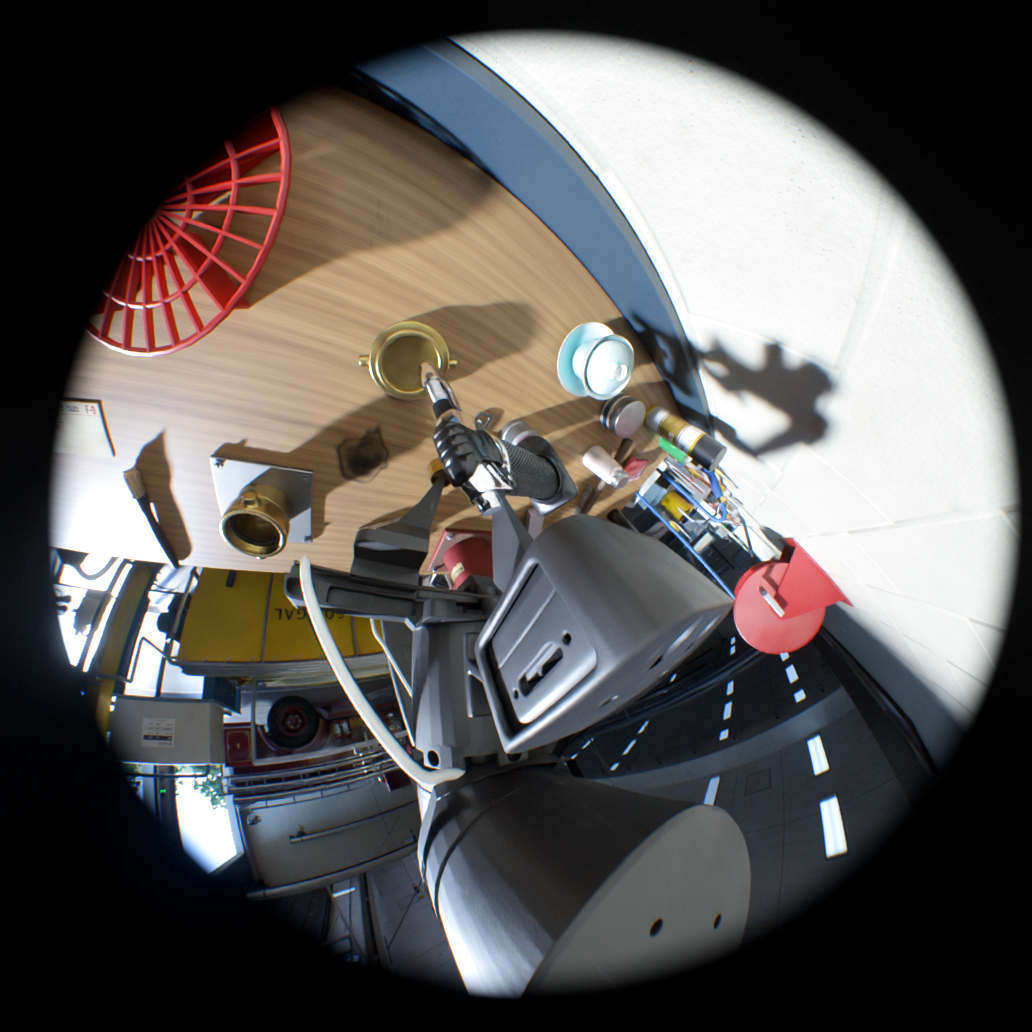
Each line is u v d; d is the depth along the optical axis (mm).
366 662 1076
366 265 137
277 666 679
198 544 178
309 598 59
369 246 124
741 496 925
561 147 67
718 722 5333
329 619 1049
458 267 180
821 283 62
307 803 3228
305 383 182
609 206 116
